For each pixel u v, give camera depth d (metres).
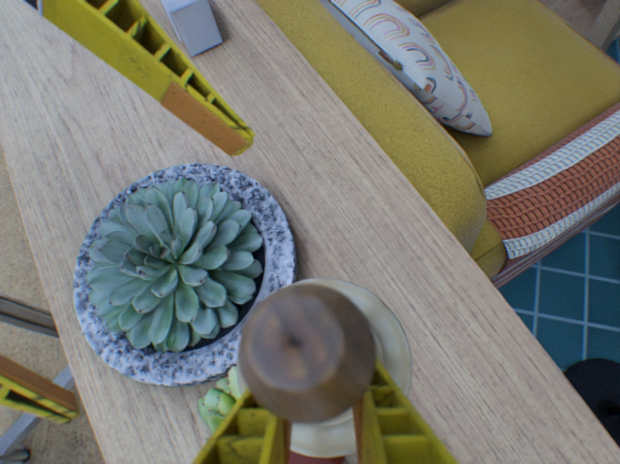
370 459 0.089
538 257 0.961
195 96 0.144
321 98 0.413
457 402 0.300
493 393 0.299
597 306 1.179
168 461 0.303
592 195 0.686
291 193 0.376
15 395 0.115
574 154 0.694
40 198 0.403
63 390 0.129
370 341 0.073
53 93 0.456
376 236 0.353
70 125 0.435
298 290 0.068
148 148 0.411
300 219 0.366
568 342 1.152
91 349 0.341
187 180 0.347
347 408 0.073
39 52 0.486
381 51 0.583
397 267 0.342
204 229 0.311
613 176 0.691
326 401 0.063
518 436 0.287
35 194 0.406
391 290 0.335
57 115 0.442
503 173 0.902
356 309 0.074
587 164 0.684
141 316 0.301
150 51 0.151
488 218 0.668
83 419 1.209
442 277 0.335
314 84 0.420
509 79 0.988
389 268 0.342
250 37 0.454
